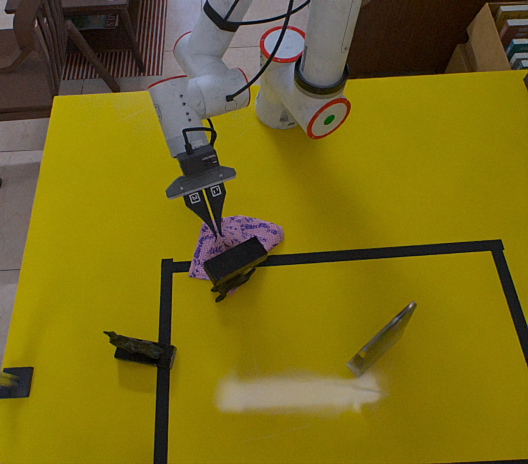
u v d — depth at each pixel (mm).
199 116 846
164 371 911
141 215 1071
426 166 1112
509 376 892
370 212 1060
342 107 977
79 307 975
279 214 1063
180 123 817
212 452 845
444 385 888
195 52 879
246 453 843
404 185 1090
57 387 903
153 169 1128
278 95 1037
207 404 882
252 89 1235
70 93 2244
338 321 948
